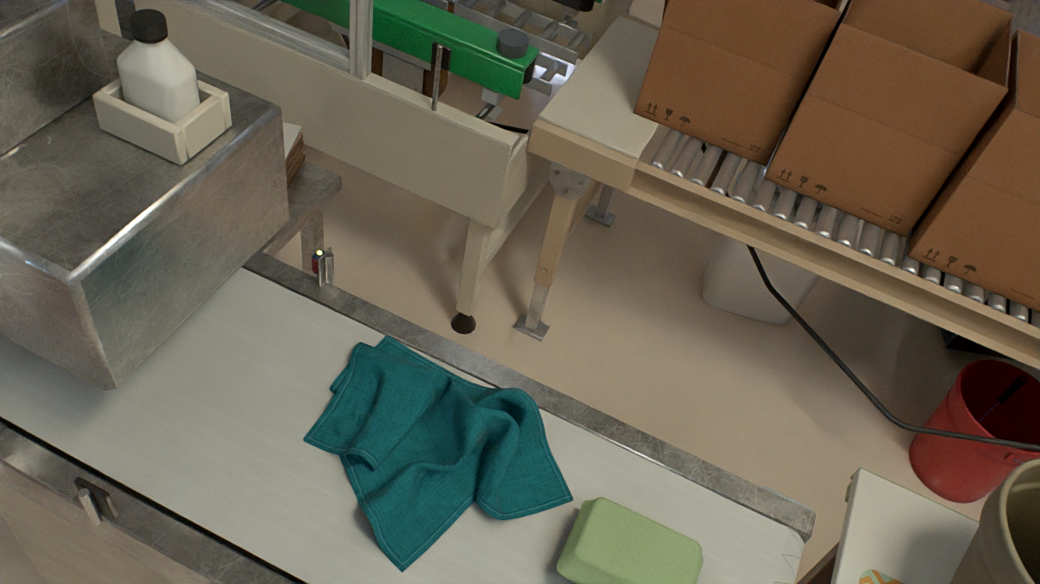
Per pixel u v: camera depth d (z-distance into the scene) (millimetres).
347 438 1046
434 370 1111
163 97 862
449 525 1000
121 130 894
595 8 2380
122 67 856
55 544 1252
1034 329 1717
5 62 810
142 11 833
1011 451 1994
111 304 846
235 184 963
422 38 1878
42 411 1007
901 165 1717
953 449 2118
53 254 792
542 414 1126
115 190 856
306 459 1026
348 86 1878
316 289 1202
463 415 1028
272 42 1885
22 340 918
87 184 855
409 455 1046
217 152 917
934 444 2180
